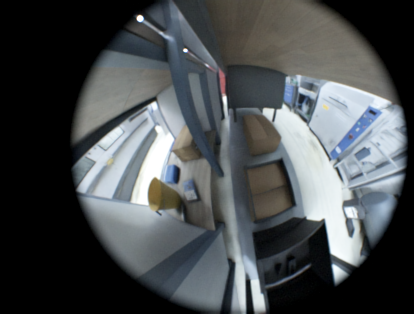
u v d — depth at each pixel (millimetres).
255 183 397
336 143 345
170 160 490
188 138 429
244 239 156
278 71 314
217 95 792
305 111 1186
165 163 438
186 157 460
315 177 471
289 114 1448
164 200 138
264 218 242
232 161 512
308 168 574
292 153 738
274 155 523
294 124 1148
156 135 1267
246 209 307
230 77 403
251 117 576
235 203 335
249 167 444
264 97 578
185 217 204
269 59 142
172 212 195
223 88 2400
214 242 107
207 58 178
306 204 318
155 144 1050
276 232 126
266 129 472
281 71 288
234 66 311
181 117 515
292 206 238
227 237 238
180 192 323
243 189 390
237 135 672
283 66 174
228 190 551
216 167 473
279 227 161
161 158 755
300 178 530
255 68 328
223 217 385
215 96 683
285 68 193
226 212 420
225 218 380
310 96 684
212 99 570
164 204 126
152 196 127
